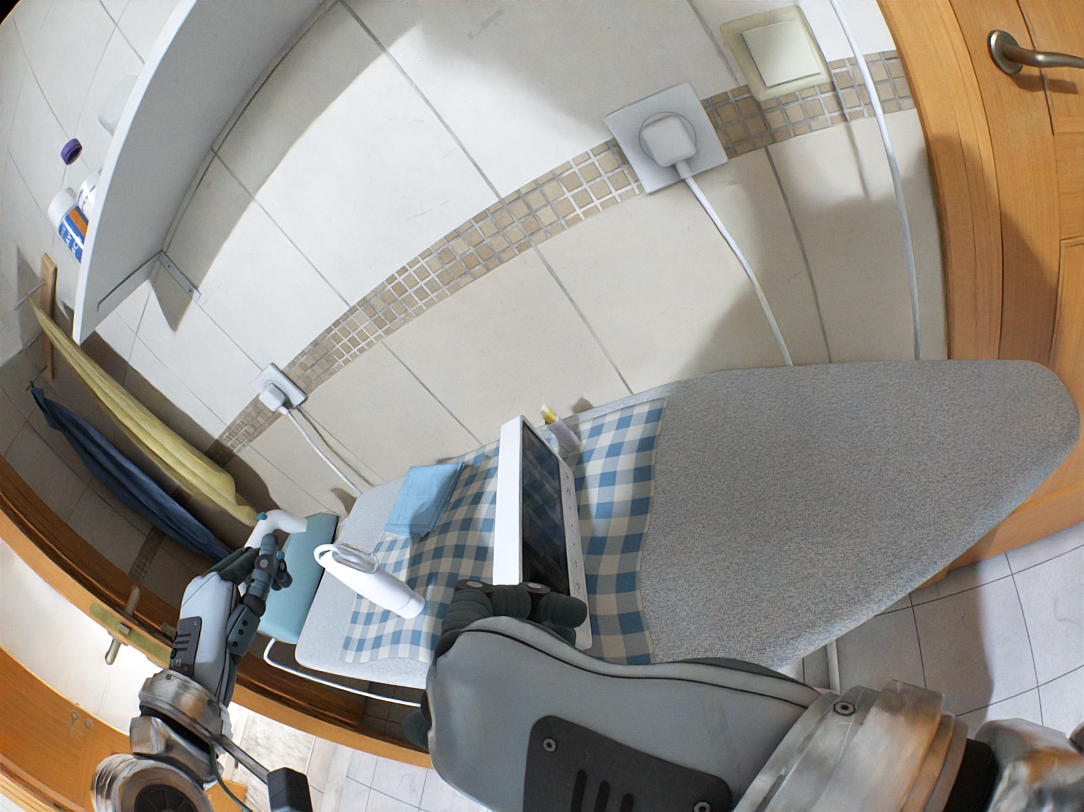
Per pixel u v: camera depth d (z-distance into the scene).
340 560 0.389
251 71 0.245
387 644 0.456
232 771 1.748
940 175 0.267
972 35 0.145
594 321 0.492
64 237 0.268
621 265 0.435
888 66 0.215
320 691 1.450
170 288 0.485
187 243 0.426
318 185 0.380
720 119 0.303
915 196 0.303
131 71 0.196
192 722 0.153
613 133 0.323
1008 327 0.371
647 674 0.080
